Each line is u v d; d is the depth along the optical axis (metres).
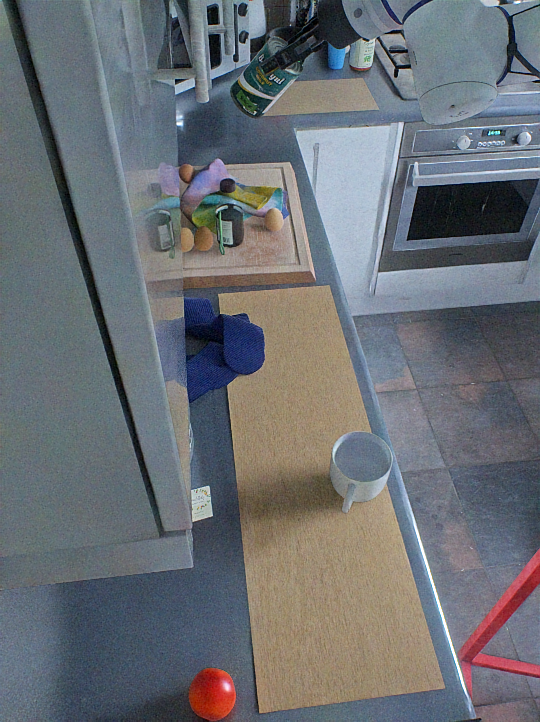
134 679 0.760
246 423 1.027
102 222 0.194
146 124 0.283
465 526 1.881
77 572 0.379
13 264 0.200
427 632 0.797
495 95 0.790
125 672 0.765
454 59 0.764
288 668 0.768
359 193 2.016
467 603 1.721
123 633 0.797
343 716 0.733
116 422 0.270
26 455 0.280
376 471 0.946
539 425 2.142
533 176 1.983
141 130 0.255
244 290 1.258
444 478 1.996
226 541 0.884
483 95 0.773
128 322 0.228
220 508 0.920
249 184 1.471
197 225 1.329
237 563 0.862
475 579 1.768
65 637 0.794
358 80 1.944
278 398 1.063
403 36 2.090
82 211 0.190
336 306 1.225
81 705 0.740
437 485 1.979
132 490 0.314
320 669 0.767
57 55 0.156
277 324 1.188
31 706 0.740
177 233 0.487
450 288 2.397
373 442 0.923
